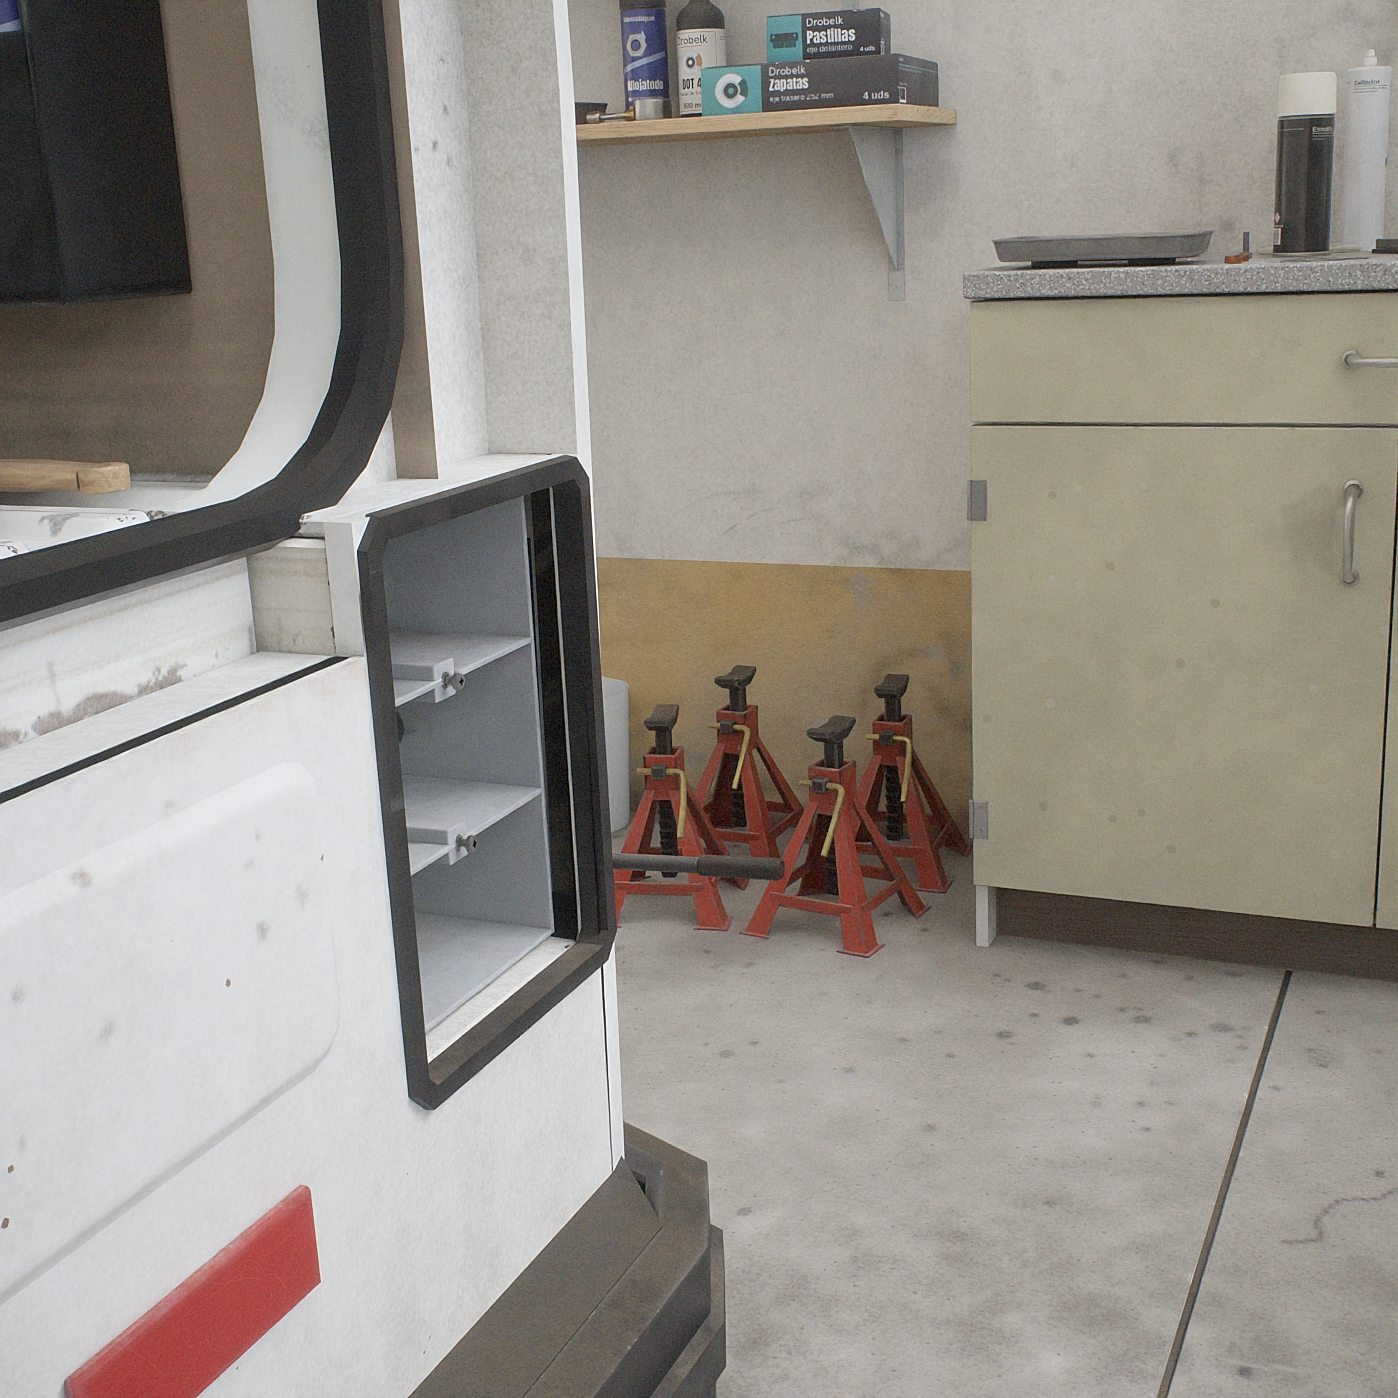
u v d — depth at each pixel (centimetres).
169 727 58.3
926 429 263.8
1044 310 213.4
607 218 275.0
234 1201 61.6
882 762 264.1
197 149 75.6
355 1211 68.4
